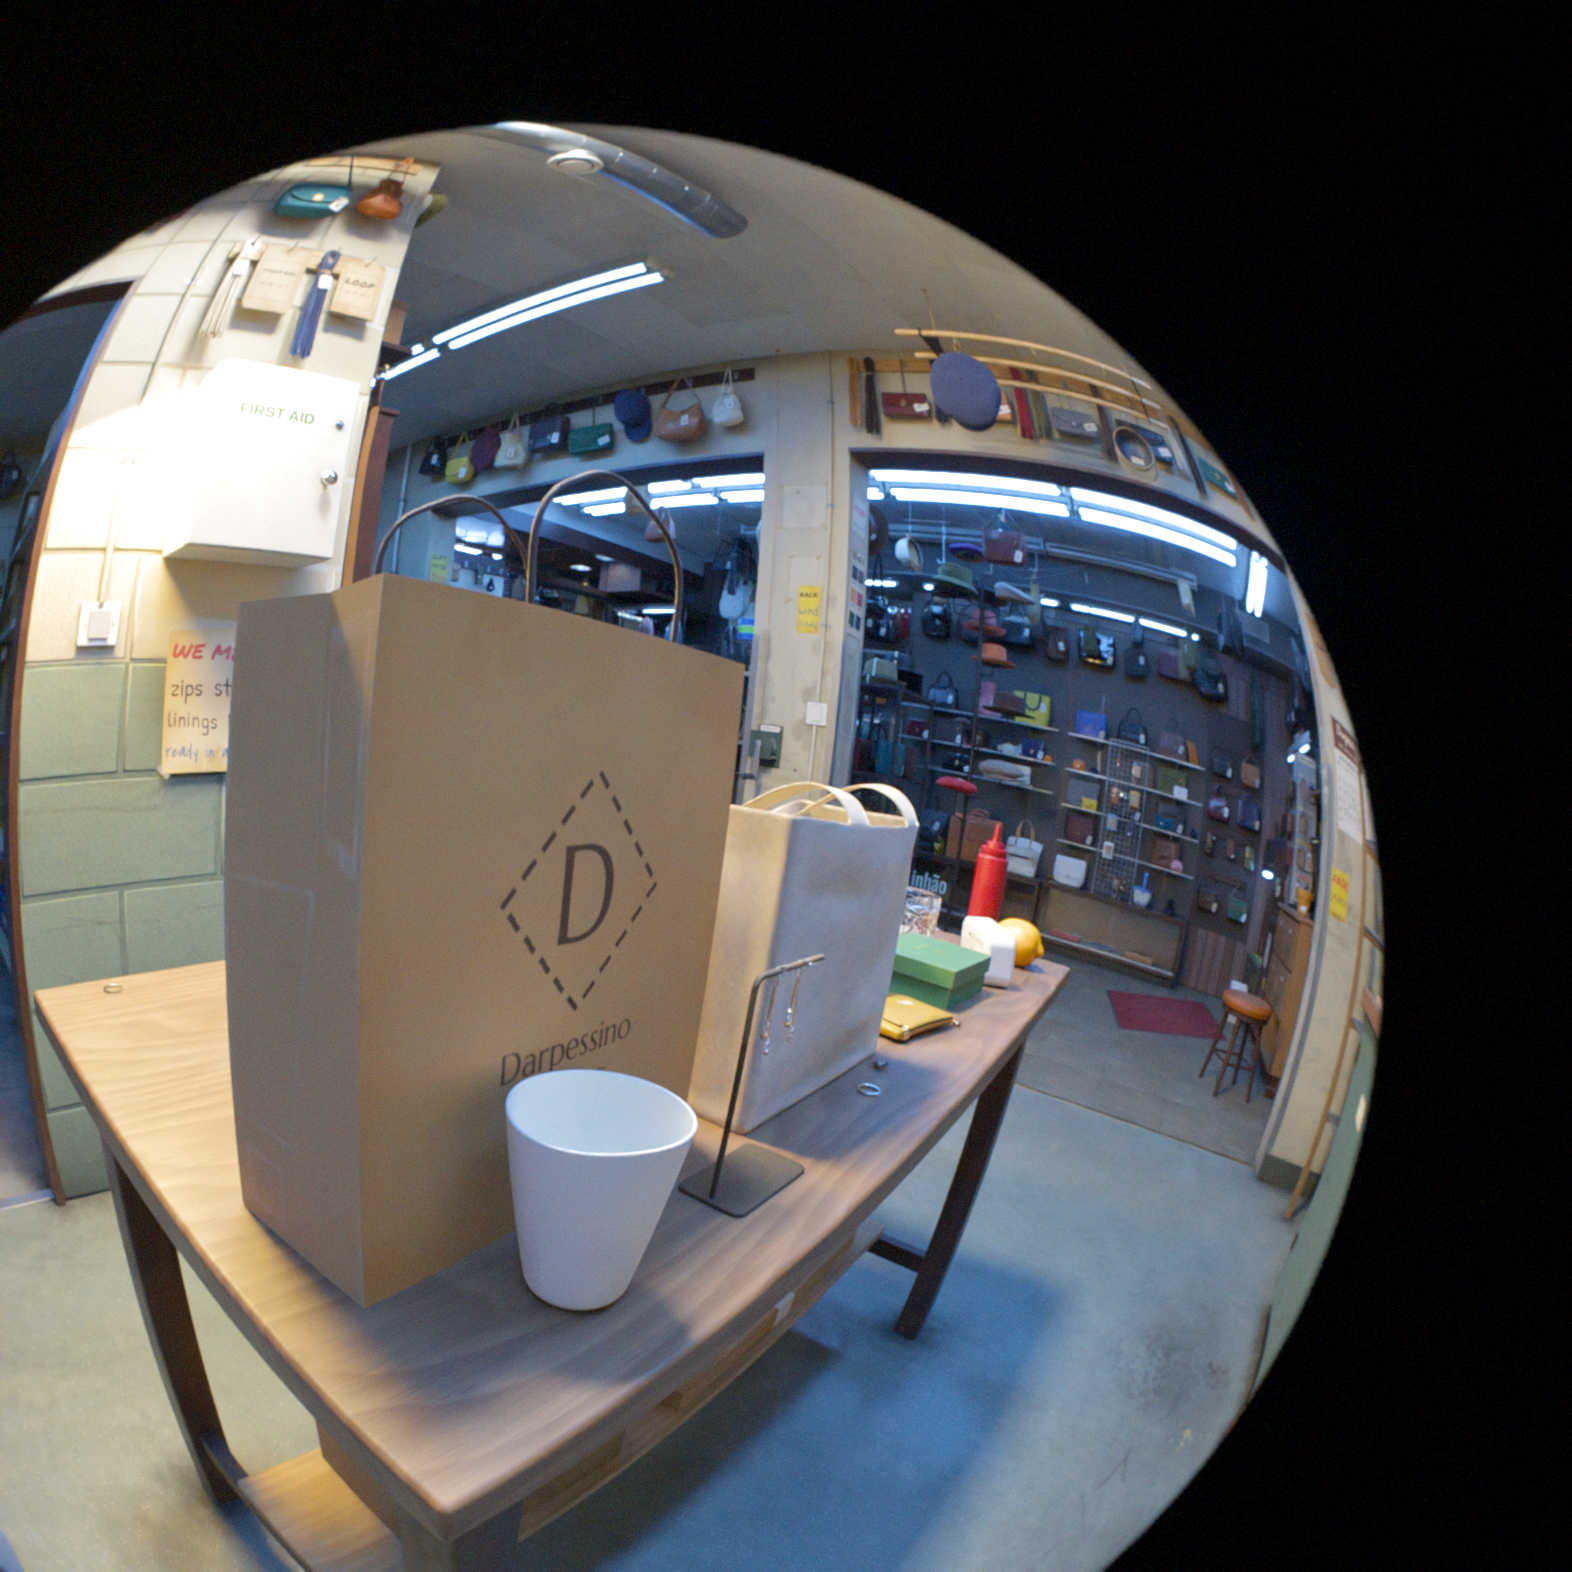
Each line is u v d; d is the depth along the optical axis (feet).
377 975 0.993
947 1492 2.971
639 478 11.054
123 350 3.272
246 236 3.290
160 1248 2.356
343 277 4.013
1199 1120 7.370
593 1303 1.139
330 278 3.883
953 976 2.767
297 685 1.038
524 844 1.142
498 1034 1.201
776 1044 1.764
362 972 0.973
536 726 1.100
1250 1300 3.683
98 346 3.074
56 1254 4.214
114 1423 3.030
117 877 4.667
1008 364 5.024
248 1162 1.283
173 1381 2.469
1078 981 13.748
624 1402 0.985
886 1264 5.141
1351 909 4.390
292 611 1.017
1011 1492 2.830
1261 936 12.374
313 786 1.066
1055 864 16.046
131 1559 2.167
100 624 4.040
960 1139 7.095
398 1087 1.067
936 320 5.981
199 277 3.277
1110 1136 7.094
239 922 1.169
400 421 12.863
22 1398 2.917
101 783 4.419
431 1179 1.163
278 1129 1.197
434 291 7.448
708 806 1.512
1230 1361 3.058
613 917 1.356
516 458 11.780
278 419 3.973
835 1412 3.727
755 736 9.897
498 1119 1.251
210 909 5.234
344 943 0.991
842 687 9.278
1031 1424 3.343
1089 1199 5.858
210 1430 2.633
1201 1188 5.761
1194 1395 2.946
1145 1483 2.336
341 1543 2.164
